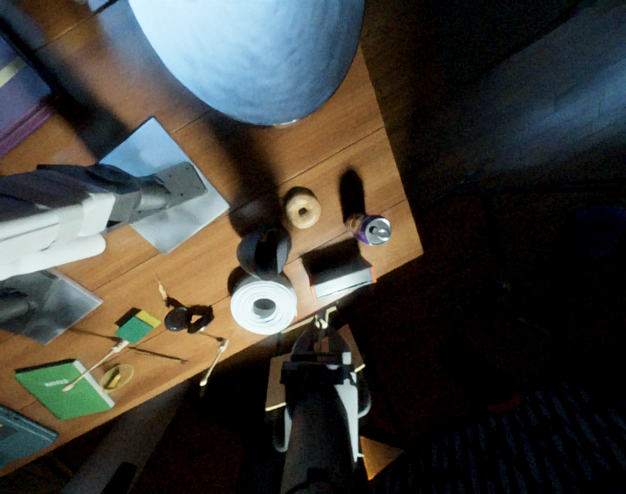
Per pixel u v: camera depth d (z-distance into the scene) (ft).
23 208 0.399
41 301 1.101
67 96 0.848
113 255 1.132
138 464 3.144
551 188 2.059
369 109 1.063
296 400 0.476
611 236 4.004
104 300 1.218
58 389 1.354
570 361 6.983
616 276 5.662
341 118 1.058
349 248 1.348
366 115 1.071
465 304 5.130
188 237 1.132
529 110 3.573
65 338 1.269
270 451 4.883
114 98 0.891
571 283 5.473
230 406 5.162
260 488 4.251
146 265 1.181
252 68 0.645
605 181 1.718
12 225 0.365
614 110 3.823
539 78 3.401
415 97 3.214
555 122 3.729
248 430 5.629
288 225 1.225
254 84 0.661
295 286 1.391
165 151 0.965
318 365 0.490
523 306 5.514
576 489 5.400
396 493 6.314
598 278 5.572
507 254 4.732
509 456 6.343
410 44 2.948
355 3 0.626
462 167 3.768
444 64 3.074
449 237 4.300
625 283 5.845
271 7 0.600
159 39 0.588
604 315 6.278
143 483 5.771
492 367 4.493
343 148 1.115
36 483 2.962
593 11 3.158
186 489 6.213
